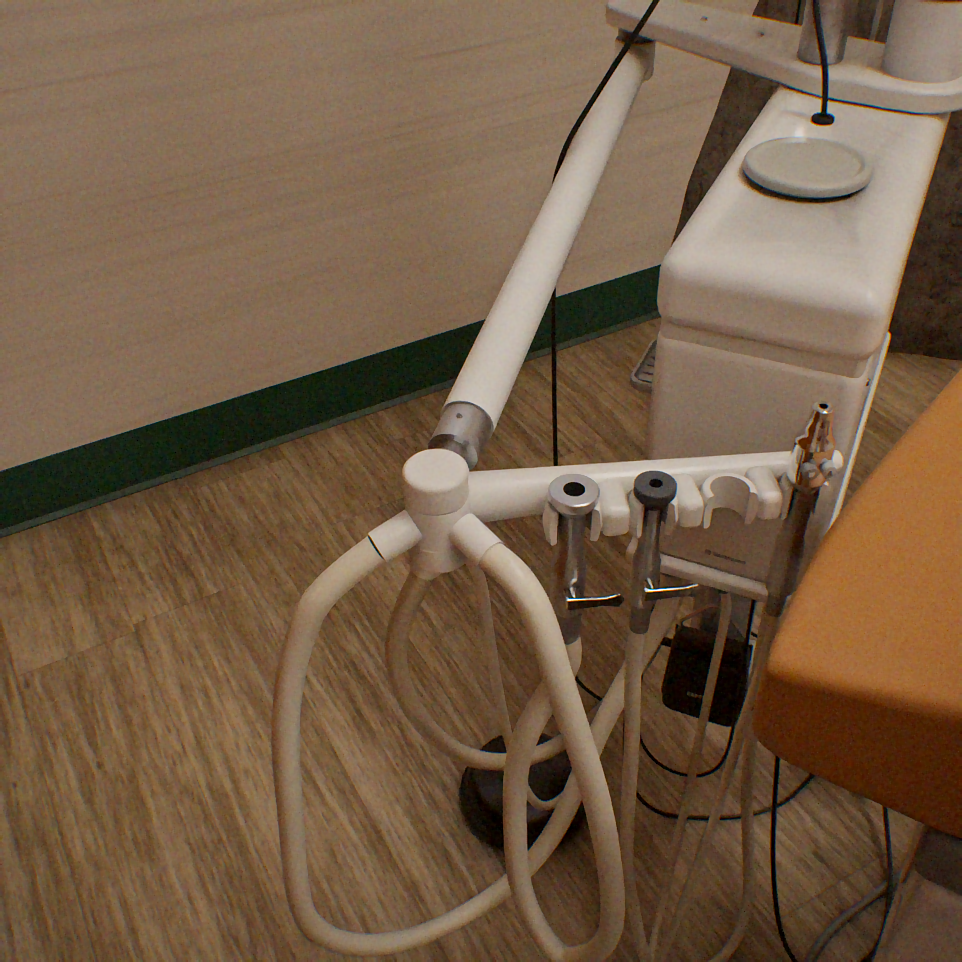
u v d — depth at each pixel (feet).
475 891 3.560
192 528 4.999
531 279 2.308
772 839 3.262
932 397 5.700
